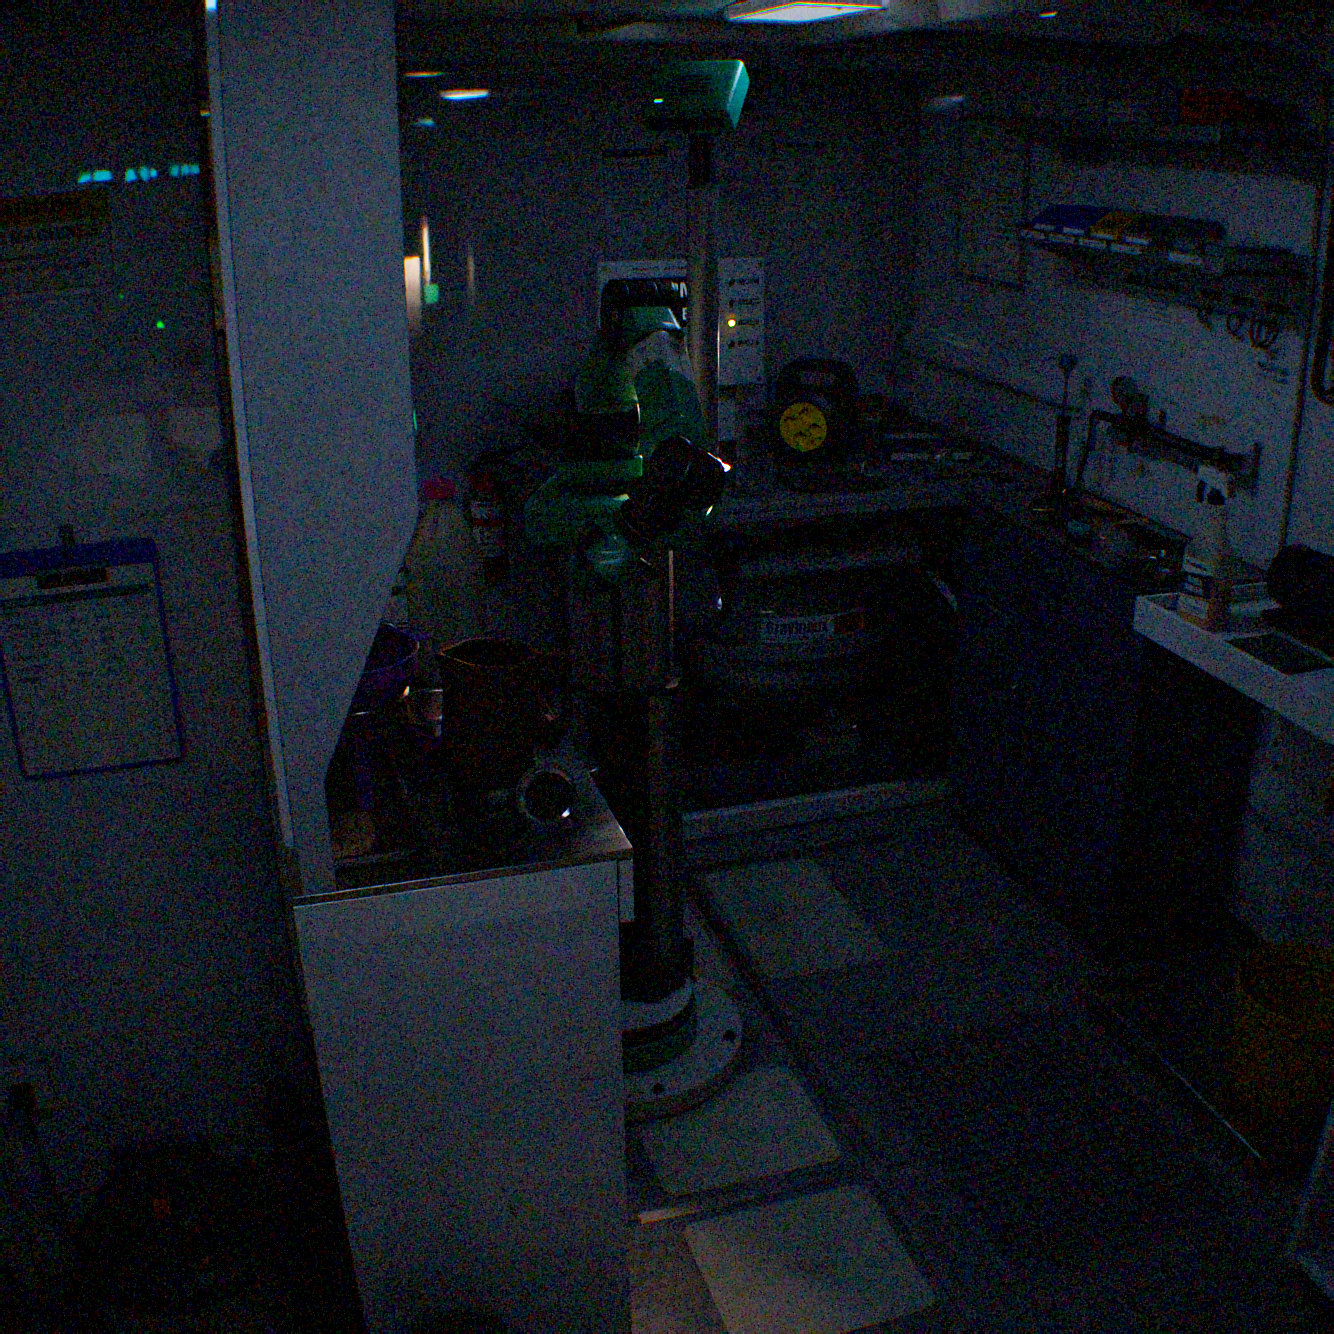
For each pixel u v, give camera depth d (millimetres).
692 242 2173
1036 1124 2469
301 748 1386
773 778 3560
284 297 1225
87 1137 2019
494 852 1537
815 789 3612
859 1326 2034
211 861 1921
